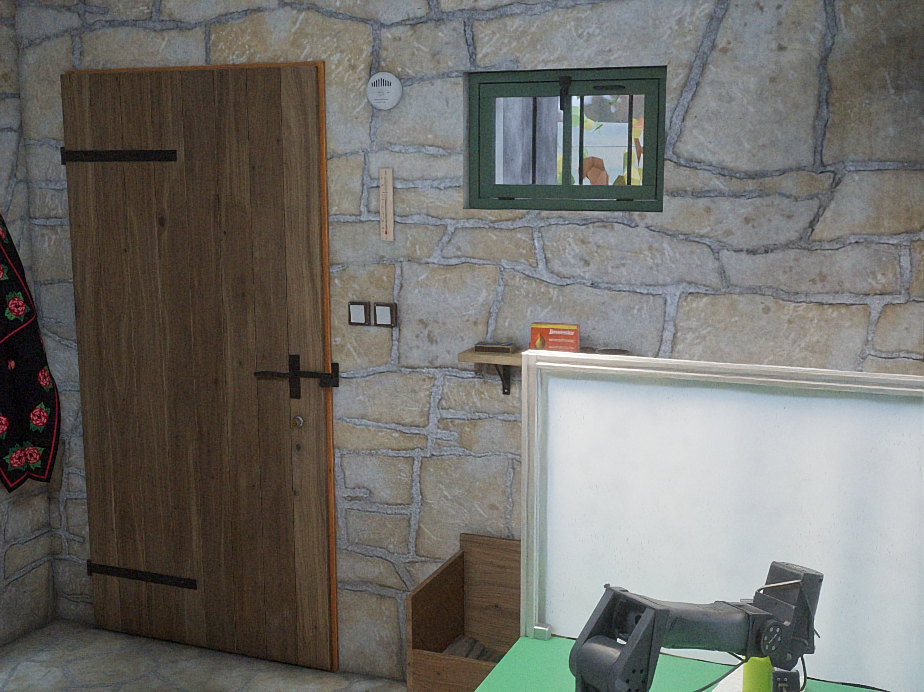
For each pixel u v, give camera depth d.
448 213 3.370
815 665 2.175
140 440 3.889
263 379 3.662
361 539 3.667
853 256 2.961
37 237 3.962
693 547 2.228
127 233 3.772
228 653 3.909
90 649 3.944
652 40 3.064
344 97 3.434
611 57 3.112
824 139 2.942
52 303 3.986
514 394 3.383
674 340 3.177
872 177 2.913
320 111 3.458
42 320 4.017
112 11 3.697
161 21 3.633
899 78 2.851
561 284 3.274
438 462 3.517
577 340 3.176
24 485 4.022
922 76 2.830
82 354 3.923
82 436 4.035
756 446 2.154
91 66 3.761
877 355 2.980
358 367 3.569
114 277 3.818
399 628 3.669
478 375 3.418
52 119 3.855
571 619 2.360
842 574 2.125
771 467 2.153
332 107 3.454
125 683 3.691
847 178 2.938
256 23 3.503
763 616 1.471
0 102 3.810
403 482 3.574
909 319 2.934
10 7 3.820
